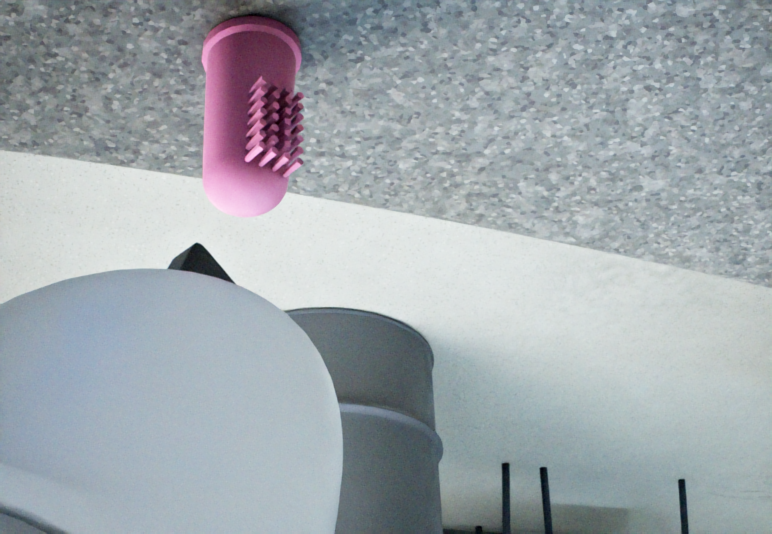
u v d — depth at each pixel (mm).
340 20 253
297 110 243
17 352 99
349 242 1901
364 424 2017
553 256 1980
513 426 2649
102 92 269
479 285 2057
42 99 268
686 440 2791
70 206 1736
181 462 88
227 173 235
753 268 368
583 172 315
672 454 2870
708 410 2630
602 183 321
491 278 2037
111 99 272
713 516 3349
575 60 271
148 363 97
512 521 3267
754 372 2455
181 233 1836
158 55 259
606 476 2984
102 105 273
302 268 1966
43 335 101
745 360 2398
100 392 92
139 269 116
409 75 273
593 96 284
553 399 2526
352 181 313
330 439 113
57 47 252
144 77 265
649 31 262
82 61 257
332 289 2038
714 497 3193
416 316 2148
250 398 101
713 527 3446
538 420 2626
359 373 2056
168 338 102
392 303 2098
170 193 1731
